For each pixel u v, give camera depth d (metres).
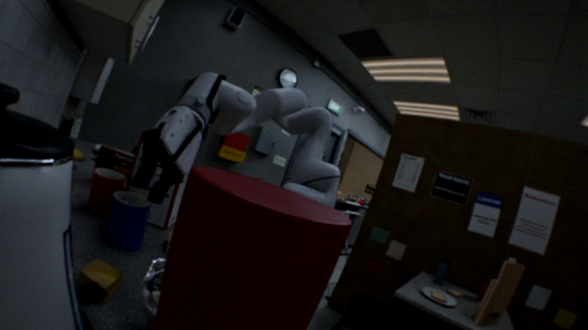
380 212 1.844
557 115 1.556
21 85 0.375
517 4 0.902
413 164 1.738
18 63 0.318
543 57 1.119
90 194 0.403
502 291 0.656
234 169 2.627
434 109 3.266
